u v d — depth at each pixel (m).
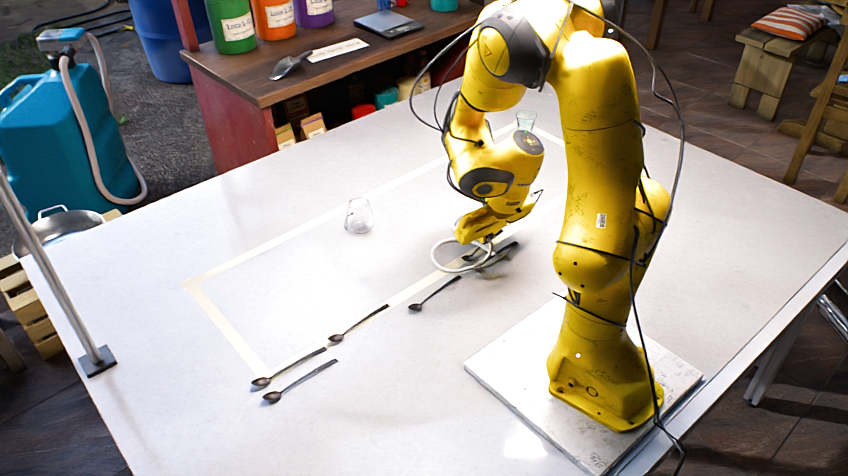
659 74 3.953
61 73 2.389
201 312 1.358
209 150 3.349
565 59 0.841
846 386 2.094
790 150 3.242
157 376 1.226
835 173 3.073
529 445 1.095
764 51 3.334
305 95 2.338
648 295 1.371
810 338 2.261
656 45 4.237
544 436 1.102
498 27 0.836
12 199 0.982
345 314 1.346
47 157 2.601
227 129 2.167
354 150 1.857
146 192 3.023
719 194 1.654
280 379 1.216
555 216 1.594
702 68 4.014
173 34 3.740
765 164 3.143
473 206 1.633
